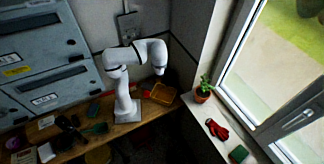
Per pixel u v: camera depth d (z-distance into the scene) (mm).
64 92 748
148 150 1818
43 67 612
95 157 1571
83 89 791
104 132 1079
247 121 976
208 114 1049
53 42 564
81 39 605
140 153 1797
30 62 576
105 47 978
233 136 971
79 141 1069
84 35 863
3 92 609
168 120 2034
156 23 1031
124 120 1146
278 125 743
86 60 681
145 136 1904
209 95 1044
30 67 589
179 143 1874
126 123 1152
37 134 1011
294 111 650
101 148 1621
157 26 1052
